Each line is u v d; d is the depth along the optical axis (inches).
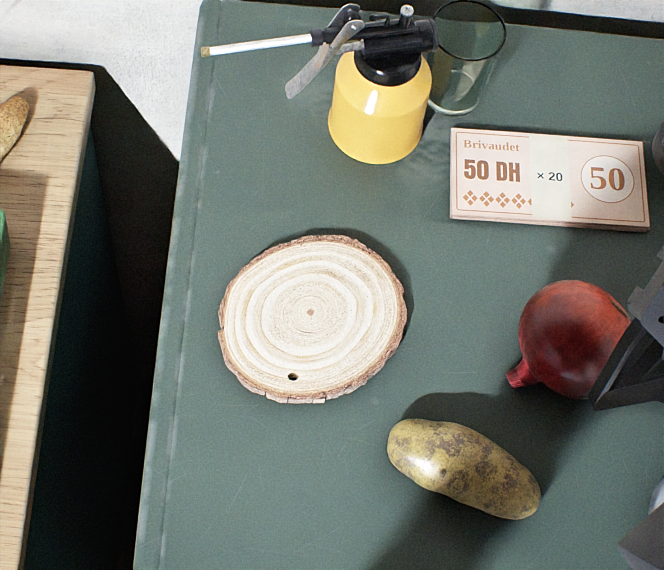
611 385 28.17
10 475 37.61
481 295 34.94
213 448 32.67
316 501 32.27
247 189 35.83
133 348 67.80
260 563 31.51
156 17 41.80
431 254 35.36
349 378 33.31
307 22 38.33
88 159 46.65
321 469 32.62
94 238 49.76
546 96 37.78
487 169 36.24
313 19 38.39
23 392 38.72
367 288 34.41
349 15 31.88
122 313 60.61
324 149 36.52
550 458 33.12
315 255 34.71
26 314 39.78
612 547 32.22
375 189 36.09
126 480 70.00
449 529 32.17
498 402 33.68
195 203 35.57
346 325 33.92
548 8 40.27
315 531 31.94
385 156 36.15
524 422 33.49
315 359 33.47
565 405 33.76
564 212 35.82
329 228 35.49
